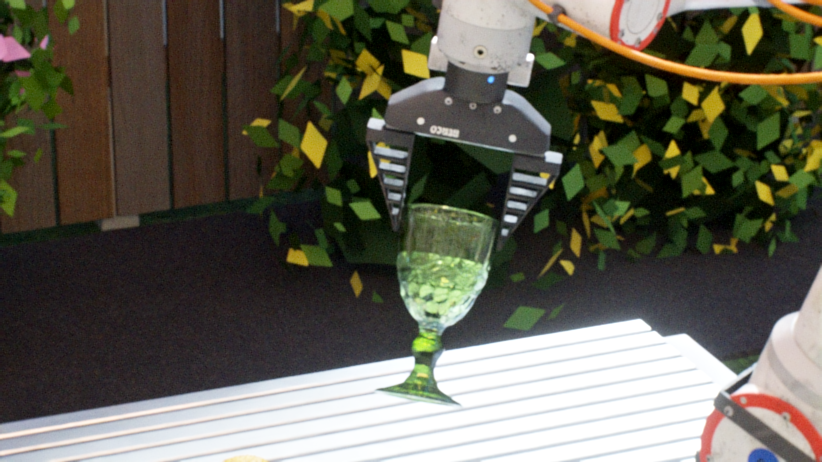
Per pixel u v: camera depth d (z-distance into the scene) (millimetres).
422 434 1997
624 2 1575
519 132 1731
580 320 4277
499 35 1674
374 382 2094
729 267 4550
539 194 1764
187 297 4365
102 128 4625
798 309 4341
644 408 2047
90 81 4573
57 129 4580
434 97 1726
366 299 4365
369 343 4160
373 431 1994
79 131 4604
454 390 2079
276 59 4746
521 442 1976
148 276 4467
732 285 4456
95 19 4526
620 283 4460
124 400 3911
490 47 1677
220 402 2055
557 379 2106
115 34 4558
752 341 4189
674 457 1953
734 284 4461
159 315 4277
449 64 1718
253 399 2056
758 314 4315
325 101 4838
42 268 4502
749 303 4367
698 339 4195
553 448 1966
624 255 4607
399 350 4131
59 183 4628
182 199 4772
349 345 4150
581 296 4392
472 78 1705
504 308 4329
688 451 1963
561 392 2084
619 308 4336
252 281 4448
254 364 4064
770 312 4325
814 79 1477
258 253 4595
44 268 4502
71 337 4172
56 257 4561
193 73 4671
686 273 4515
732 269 4539
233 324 4239
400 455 1955
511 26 1673
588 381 2102
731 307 4347
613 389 2085
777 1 1573
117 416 2018
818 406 1483
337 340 4172
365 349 4134
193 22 4626
